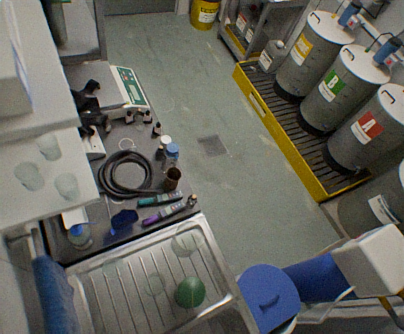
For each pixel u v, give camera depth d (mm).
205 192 2226
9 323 482
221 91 2851
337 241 2225
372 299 1533
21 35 426
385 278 963
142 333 909
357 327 1281
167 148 1079
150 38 3013
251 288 1356
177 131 2467
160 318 942
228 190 2284
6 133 343
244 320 993
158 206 1134
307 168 2388
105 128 1185
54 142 663
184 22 3298
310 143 2530
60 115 371
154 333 916
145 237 1057
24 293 601
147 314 939
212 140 2507
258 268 1413
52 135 671
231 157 2459
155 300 963
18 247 658
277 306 1342
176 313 960
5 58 317
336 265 1229
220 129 2592
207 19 3164
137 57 2821
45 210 581
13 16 422
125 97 1275
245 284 1359
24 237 605
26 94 338
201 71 2934
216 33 3333
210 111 2677
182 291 893
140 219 1091
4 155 620
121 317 918
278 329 1405
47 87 388
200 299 893
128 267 998
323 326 1504
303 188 2469
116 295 946
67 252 974
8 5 400
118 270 984
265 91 2749
